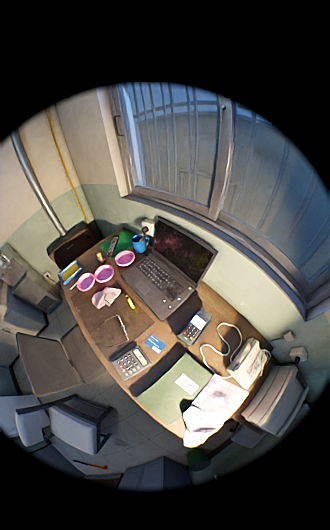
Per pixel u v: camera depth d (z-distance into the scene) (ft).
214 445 1.317
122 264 2.332
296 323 0.732
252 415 0.674
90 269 2.501
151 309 1.873
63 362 2.128
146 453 1.532
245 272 1.236
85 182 2.785
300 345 0.675
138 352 1.586
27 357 1.290
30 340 1.660
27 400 1.870
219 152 0.592
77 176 2.819
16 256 2.708
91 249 2.838
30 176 1.465
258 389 1.069
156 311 1.846
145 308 1.962
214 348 1.521
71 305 2.113
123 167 1.658
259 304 1.262
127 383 1.404
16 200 1.742
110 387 3.201
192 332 1.587
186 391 1.208
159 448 1.675
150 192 1.831
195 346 1.584
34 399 2.255
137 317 1.896
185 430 0.891
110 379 3.356
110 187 2.161
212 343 1.564
